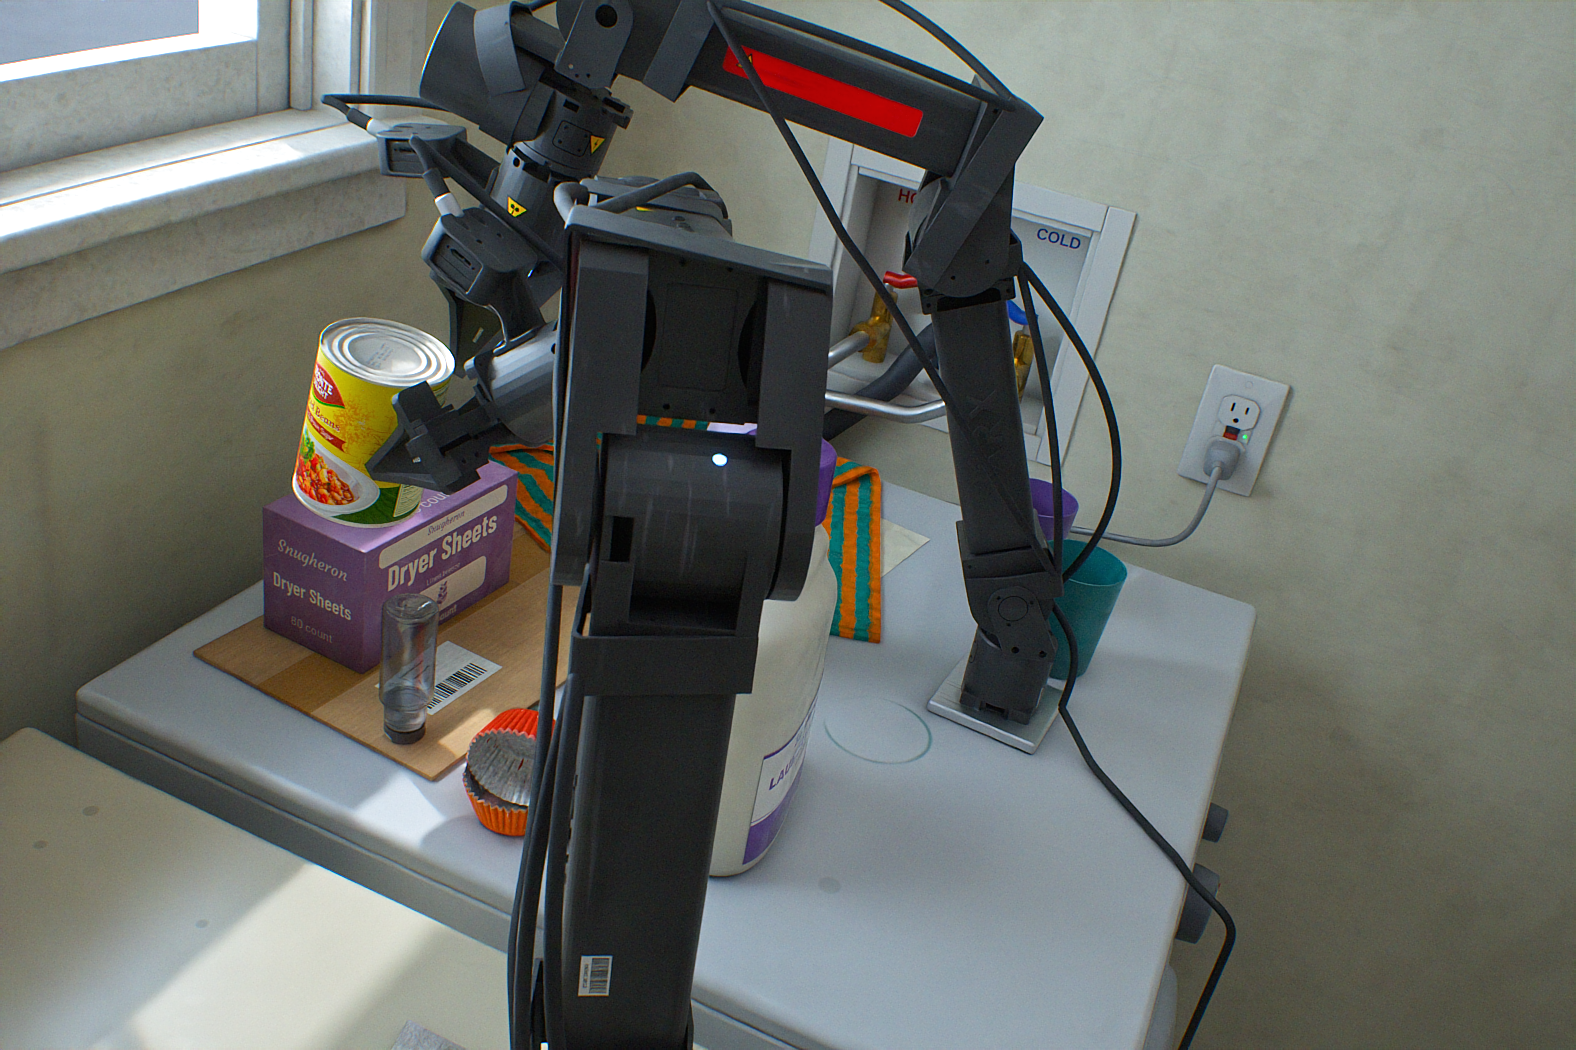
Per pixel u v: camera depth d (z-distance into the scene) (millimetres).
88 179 895
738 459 472
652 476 462
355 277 1179
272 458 1158
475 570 1068
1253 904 1504
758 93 828
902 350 1491
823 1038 787
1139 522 1383
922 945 856
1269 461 1311
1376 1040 1511
